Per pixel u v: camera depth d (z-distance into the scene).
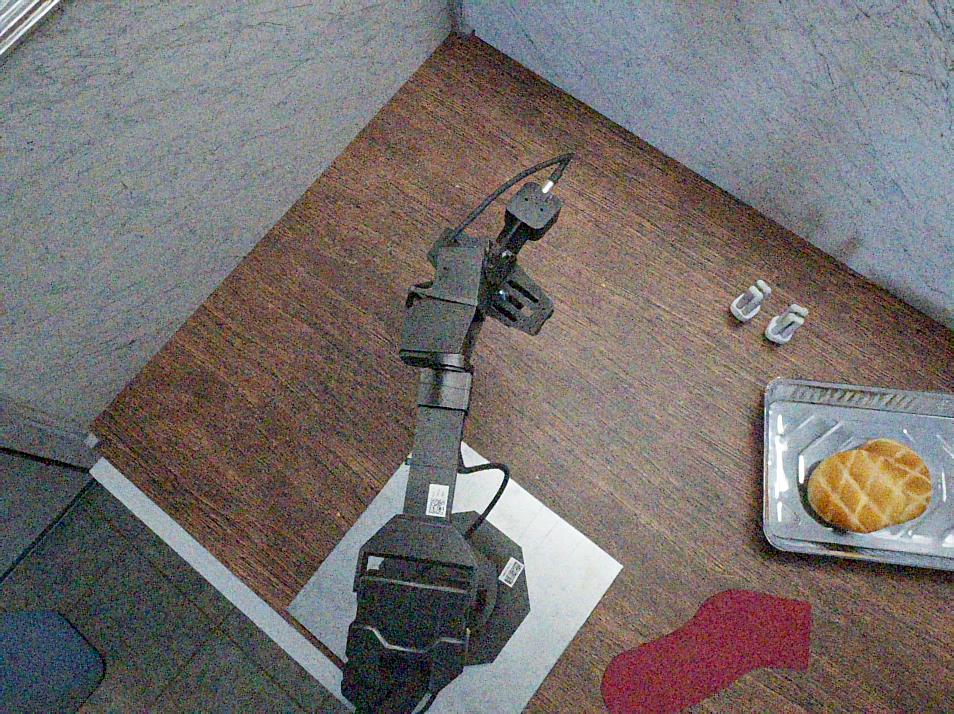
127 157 0.873
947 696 0.971
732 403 1.095
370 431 1.110
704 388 1.103
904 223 0.996
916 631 0.995
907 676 0.980
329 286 1.180
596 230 1.185
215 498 1.093
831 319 1.124
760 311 1.133
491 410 1.110
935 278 1.043
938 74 0.789
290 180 1.177
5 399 0.940
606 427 1.094
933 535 1.028
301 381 1.138
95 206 0.878
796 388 1.060
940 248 0.990
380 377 1.133
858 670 0.985
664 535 1.046
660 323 1.136
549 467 1.081
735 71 0.973
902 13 0.760
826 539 1.034
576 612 1.013
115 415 1.137
